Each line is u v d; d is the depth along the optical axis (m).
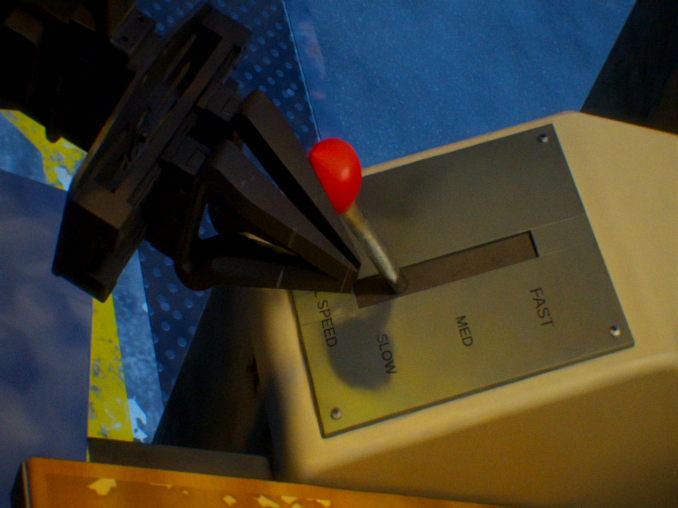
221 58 0.766
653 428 0.864
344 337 0.853
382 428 0.824
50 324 1.080
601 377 0.833
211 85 0.749
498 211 0.893
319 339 0.853
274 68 2.673
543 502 0.879
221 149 0.709
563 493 0.879
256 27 2.719
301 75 2.693
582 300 0.855
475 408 0.827
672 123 1.336
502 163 0.912
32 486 0.747
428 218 0.894
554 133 0.922
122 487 0.766
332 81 2.724
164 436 0.990
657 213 0.909
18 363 1.049
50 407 1.039
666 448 0.877
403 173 0.913
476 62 2.944
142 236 0.718
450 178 0.909
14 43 0.709
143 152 0.705
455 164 0.914
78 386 1.059
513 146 0.918
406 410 0.825
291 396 0.842
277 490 0.806
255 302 0.888
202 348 0.950
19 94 0.719
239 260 0.723
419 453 0.828
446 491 0.852
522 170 0.908
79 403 1.051
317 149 0.805
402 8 2.947
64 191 1.160
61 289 1.103
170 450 0.824
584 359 0.836
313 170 0.740
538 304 0.855
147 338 2.197
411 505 0.838
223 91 0.748
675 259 0.890
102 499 0.757
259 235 0.751
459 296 0.862
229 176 0.701
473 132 2.810
